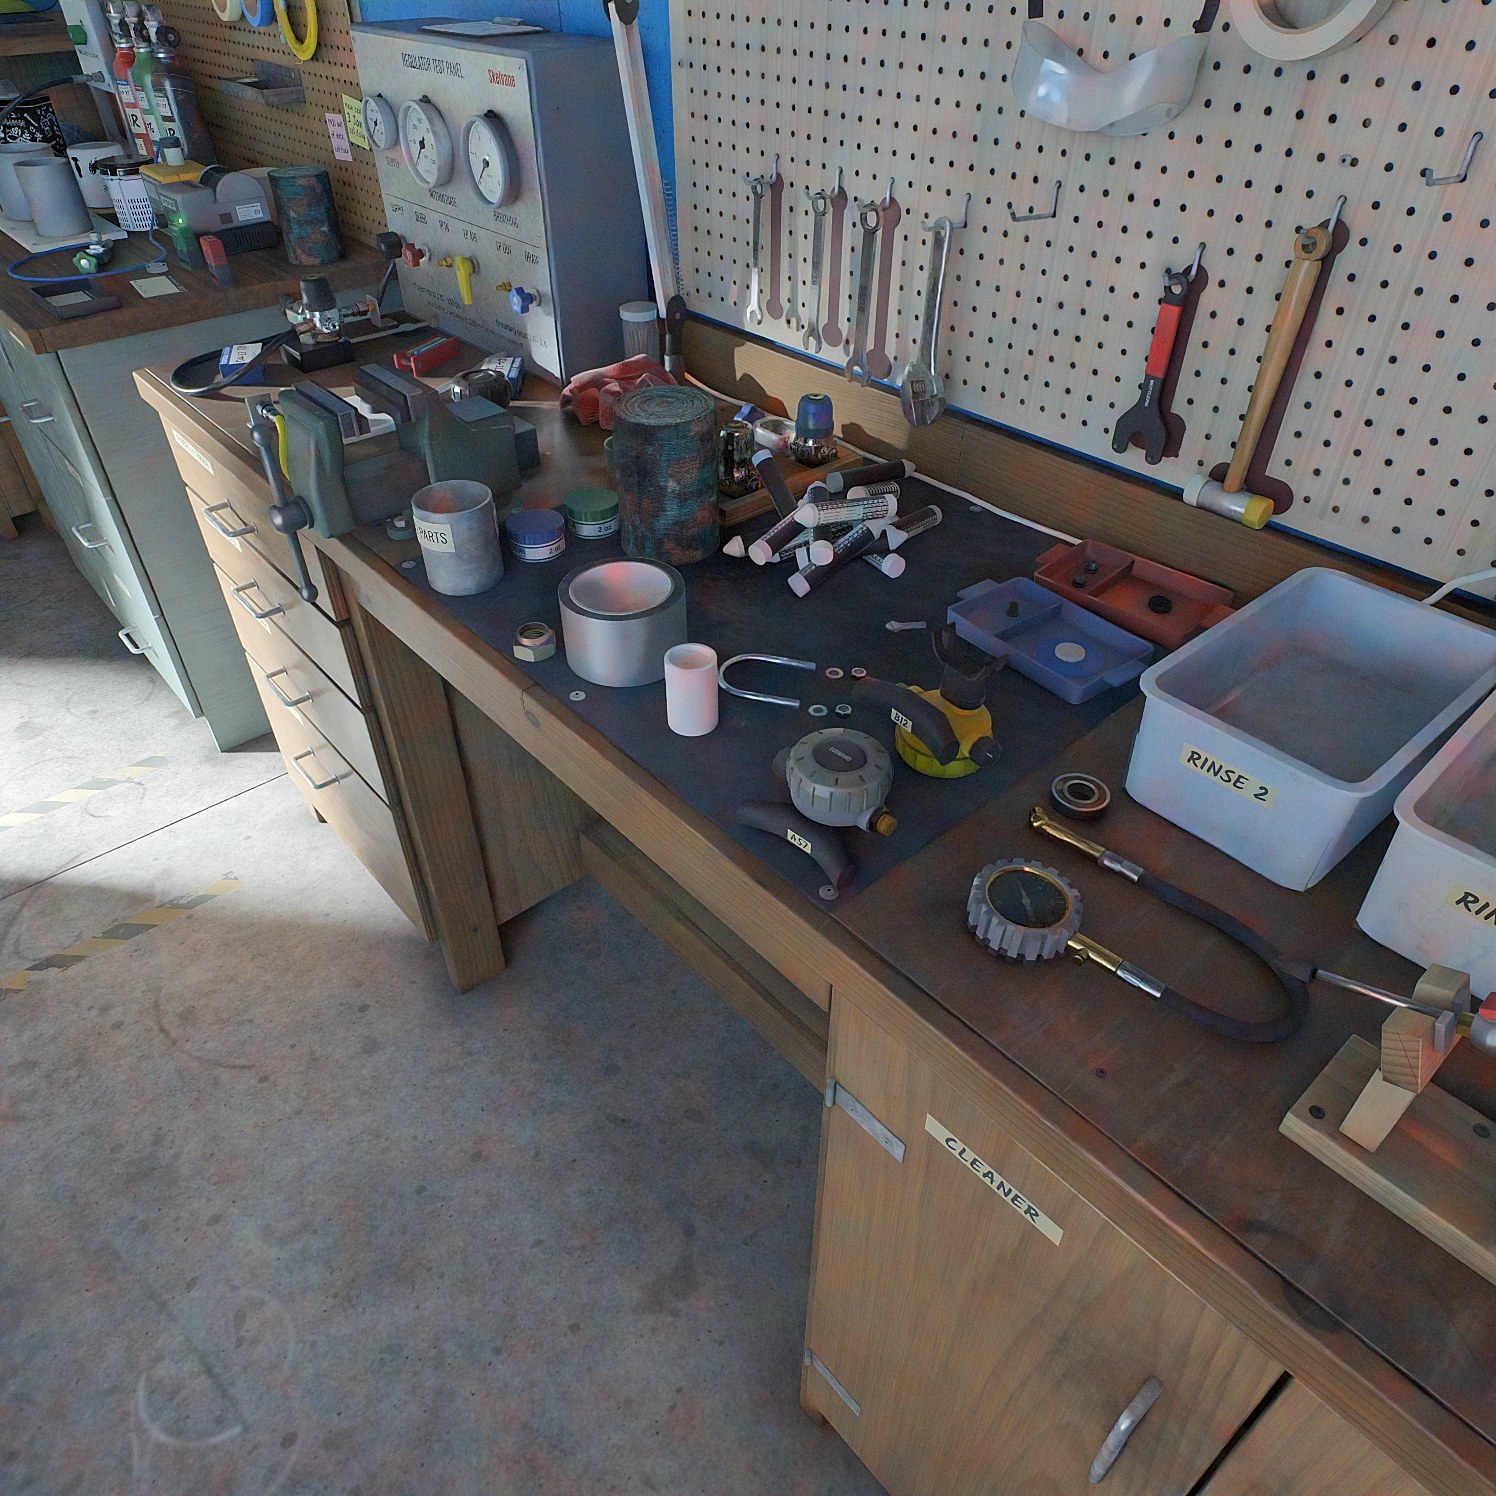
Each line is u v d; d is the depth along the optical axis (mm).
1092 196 953
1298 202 830
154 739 2330
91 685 2491
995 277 1063
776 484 1131
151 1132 1590
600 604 973
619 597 977
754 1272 1424
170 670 2207
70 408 1811
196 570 2071
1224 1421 609
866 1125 792
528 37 1341
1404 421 838
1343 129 787
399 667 1385
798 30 1117
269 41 2057
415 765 1480
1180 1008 644
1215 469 972
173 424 1542
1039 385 1076
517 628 1000
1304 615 894
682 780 828
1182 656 776
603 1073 1665
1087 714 891
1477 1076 621
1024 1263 705
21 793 2192
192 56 2376
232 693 2244
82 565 2626
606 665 909
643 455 1017
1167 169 894
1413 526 866
